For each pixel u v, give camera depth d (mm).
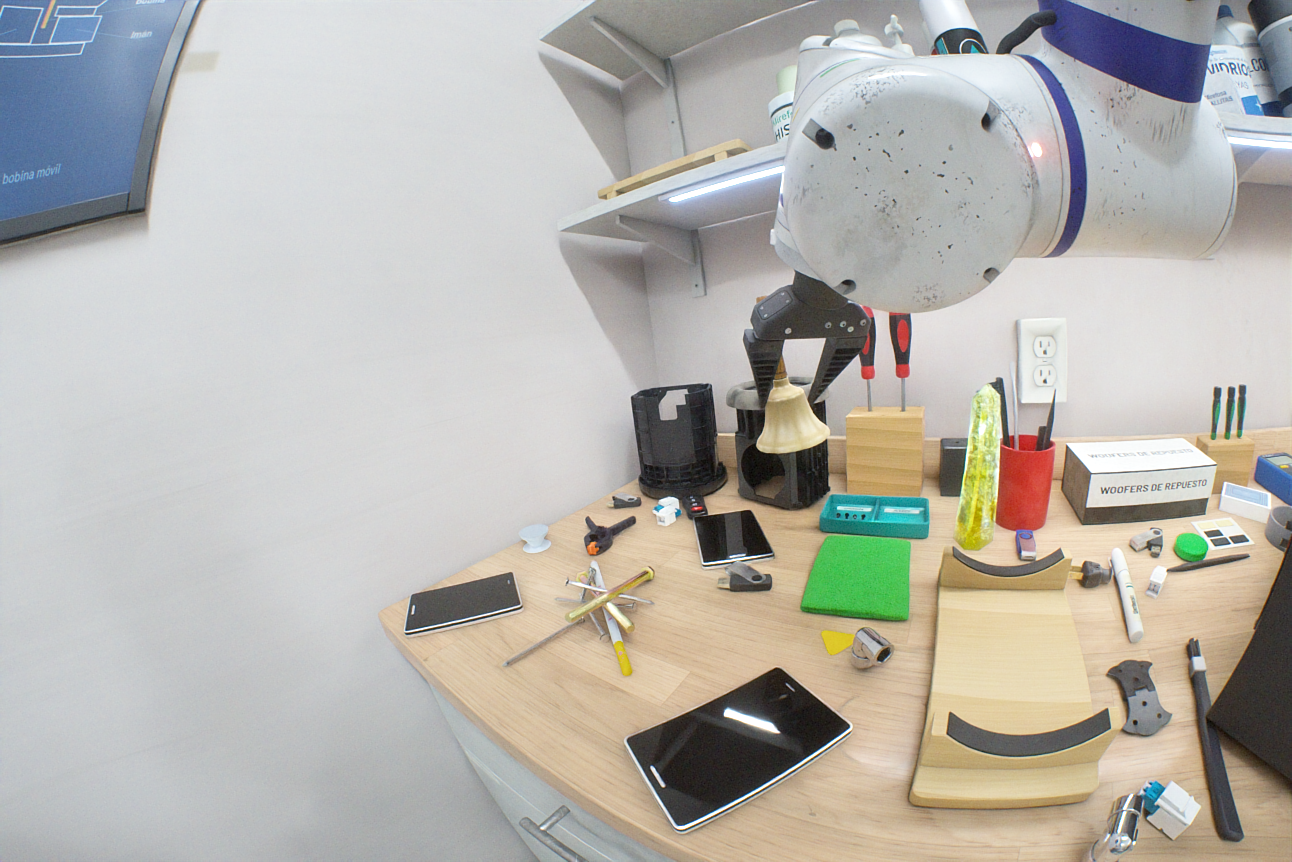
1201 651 90
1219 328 240
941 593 297
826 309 338
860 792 161
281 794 246
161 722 160
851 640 292
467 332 533
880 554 393
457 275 520
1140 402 364
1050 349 426
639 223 626
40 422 115
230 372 305
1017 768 119
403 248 458
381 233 434
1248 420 203
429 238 485
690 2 524
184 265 257
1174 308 302
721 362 779
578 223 605
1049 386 435
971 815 114
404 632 353
